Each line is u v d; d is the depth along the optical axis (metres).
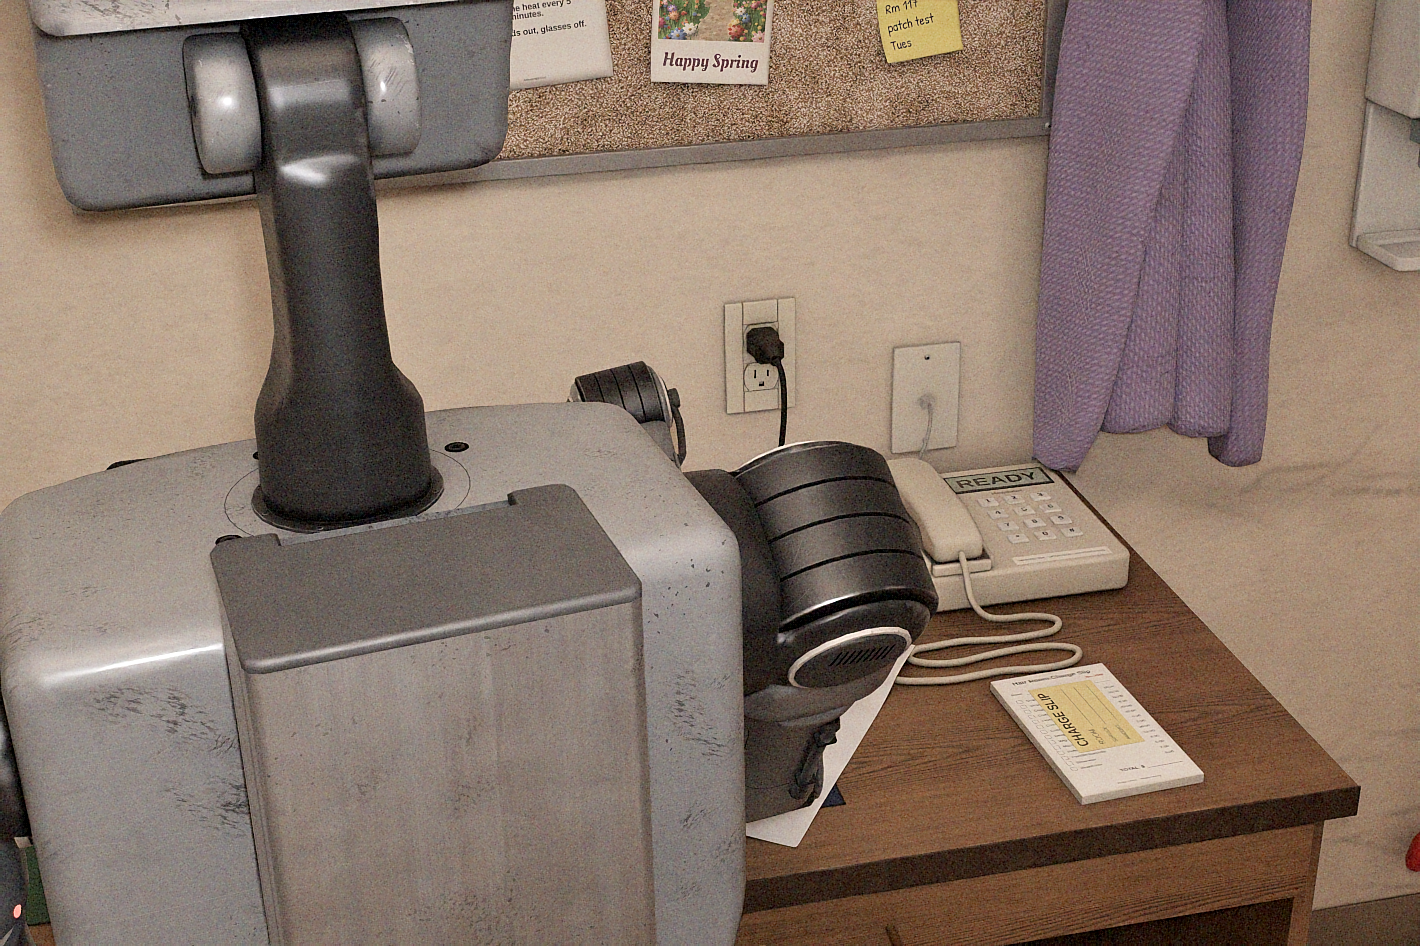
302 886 0.617
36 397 1.676
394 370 0.749
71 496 0.793
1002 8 1.711
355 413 0.741
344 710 0.596
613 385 1.382
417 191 1.674
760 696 0.944
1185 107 1.640
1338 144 1.855
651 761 0.777
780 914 1.327
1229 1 1.706
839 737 1.467
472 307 1.730
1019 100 1.752
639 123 1.682
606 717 0.633
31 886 1.317
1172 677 1.539
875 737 1.467
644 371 1.390
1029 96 1.752
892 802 1.387
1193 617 1.628
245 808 0.719
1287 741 1.449
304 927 0.623
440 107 0.790
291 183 0.698
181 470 0.815
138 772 0.697
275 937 0.675
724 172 1.729
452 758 0.618
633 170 1.709
